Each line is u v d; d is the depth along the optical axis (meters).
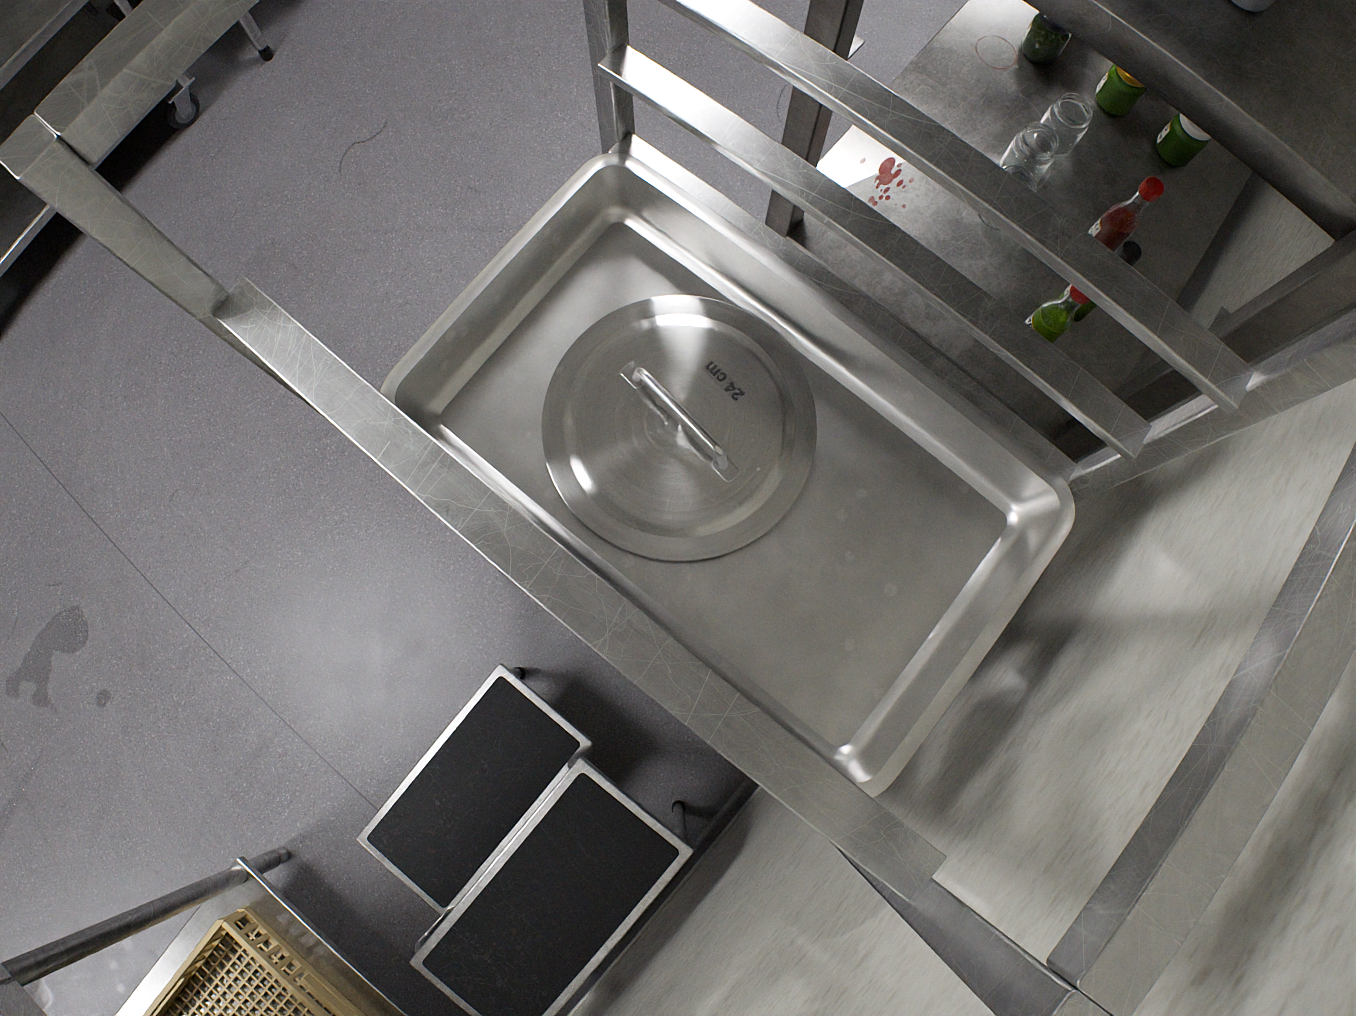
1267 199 1.061
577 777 1.212
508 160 1.899
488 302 0.720
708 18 0.480
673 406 0.699
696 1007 0.912
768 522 0.719
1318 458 0.522
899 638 0.710
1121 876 0.255
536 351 0.757
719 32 0.484
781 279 0.704
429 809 1.424
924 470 0.736
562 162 1.896
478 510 0.426
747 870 1.191
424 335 0.694
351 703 1.681
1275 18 0.544
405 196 1.885
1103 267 0.449
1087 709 0.613
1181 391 0.777
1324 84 0.533
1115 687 0.595
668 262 0.772
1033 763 0.634
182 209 1.892
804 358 0.754
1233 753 0.247
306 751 1.663
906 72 1.139
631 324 0.752
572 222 0.746
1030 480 0.682
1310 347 0.384
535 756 1.440
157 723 1.672
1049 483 0.668
